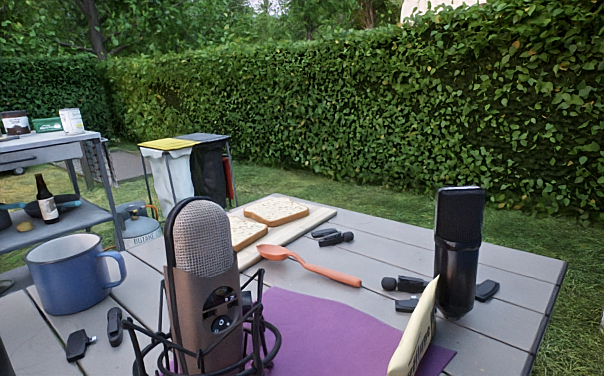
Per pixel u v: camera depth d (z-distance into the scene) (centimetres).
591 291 150.6
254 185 340.5
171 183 193.4
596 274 164.8
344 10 1570.7
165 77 452.1
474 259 37.0
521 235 202.6
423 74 244.1
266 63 332.3
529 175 216.0
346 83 285.9
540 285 45.7
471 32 208.9
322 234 63.5
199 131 441.6
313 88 307.7
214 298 28.1
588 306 141.6
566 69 189.5
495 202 247.1
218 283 28.4
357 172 301.1
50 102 517.8
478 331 38.8
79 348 39.2
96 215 166.2
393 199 271.4
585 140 193.8
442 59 230.8
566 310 142.8
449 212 36.0
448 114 239.4
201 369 26.4
